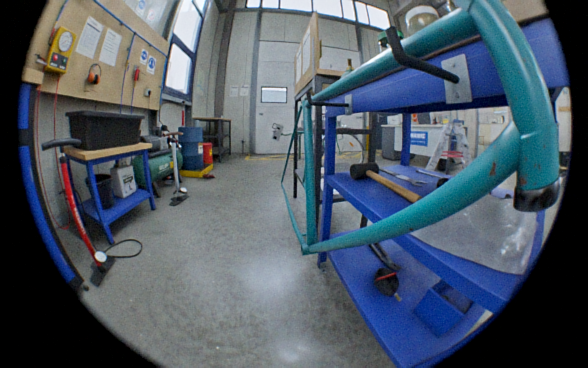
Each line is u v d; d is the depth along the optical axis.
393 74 0.277
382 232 0.152
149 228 0.696
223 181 1.901
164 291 0.304
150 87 1.450
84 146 0.396
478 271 0.060
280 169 2.641
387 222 0.150
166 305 0.237
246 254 0.712
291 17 4.263
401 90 0.253
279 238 0.891
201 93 3.484
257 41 4.022
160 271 0.407
